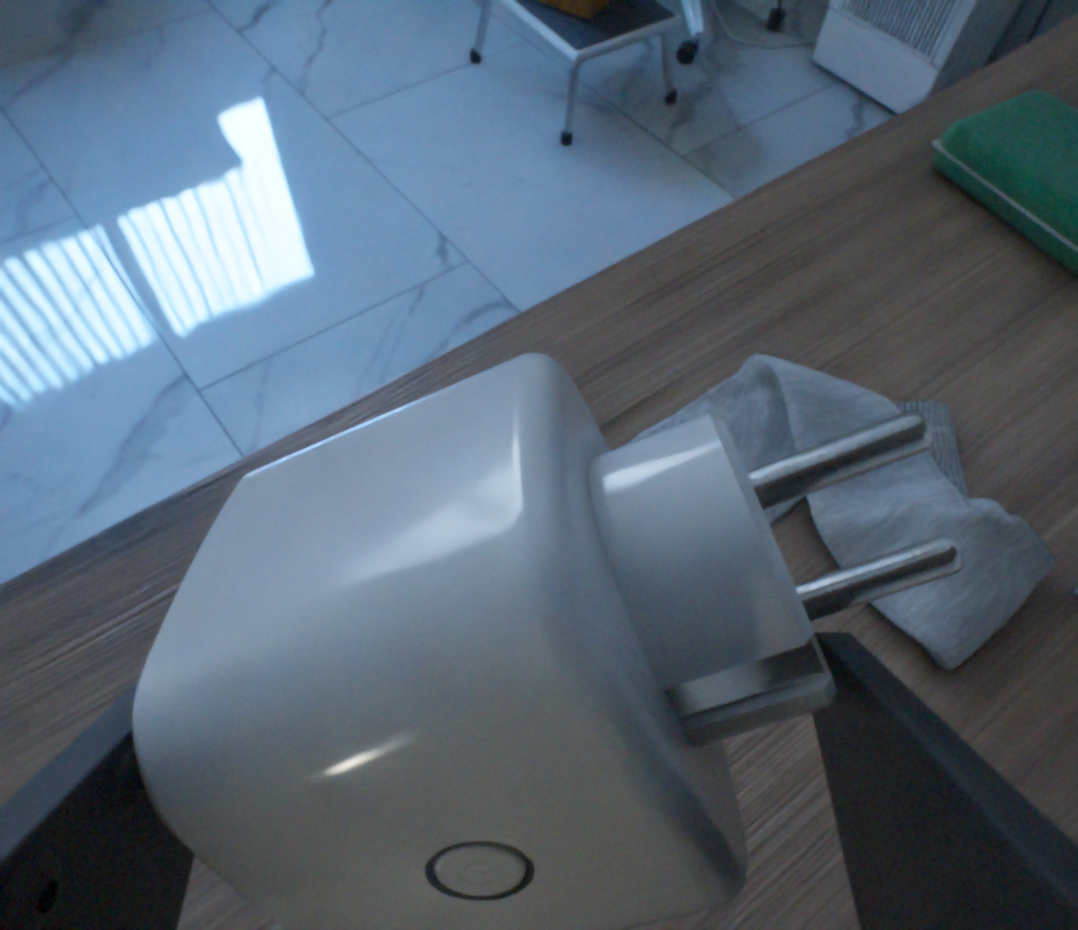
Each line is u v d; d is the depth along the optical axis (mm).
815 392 362
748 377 379
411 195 1805
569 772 71
